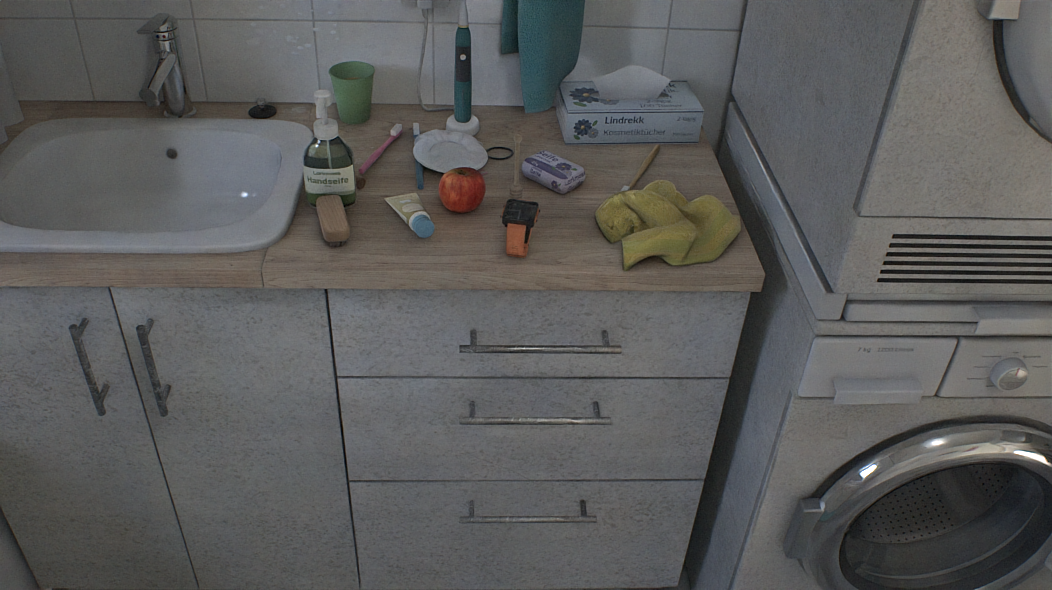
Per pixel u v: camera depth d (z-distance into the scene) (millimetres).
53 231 1244
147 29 1372
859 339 1186
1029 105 935
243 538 1589
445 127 1550
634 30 1551
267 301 1272
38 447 1433
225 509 1540
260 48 1543
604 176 1441
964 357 1211
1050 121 934
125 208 1526
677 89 1563
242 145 1503
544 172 1389
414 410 1412
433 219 1324
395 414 1416
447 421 1430
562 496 1551
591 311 1306
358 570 1675
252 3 1495
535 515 1579
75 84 1567
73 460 1454
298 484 1507
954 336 1198
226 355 1330
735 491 1519
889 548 1520
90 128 1481
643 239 1233
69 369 1335
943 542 1556
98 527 1559
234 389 1372
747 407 1459
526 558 1653
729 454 1557
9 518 1537
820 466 1339
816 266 1191
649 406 1427
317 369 1353
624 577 1701
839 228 1100
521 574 1682
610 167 1464
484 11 1520
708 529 1686
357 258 1240
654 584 1719
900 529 1688
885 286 1113
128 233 1246
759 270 1256
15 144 1430
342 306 1283
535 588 1711
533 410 1422
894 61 954
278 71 1570
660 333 1336
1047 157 1006
